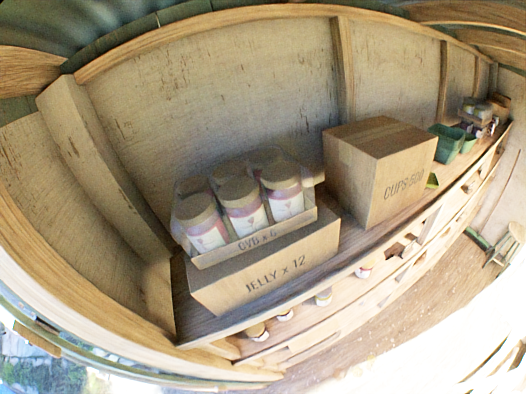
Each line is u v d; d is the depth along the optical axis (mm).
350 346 1385
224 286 314
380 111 627
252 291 359
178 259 510
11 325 72
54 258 145
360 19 380
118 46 235
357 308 913
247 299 369
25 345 1214
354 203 466
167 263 526
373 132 422
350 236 456
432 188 507
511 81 652
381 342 1327
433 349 1092
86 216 303
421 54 533
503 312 897
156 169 451
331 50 439
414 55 527
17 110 122
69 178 273
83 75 229
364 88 547
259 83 434
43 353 1260
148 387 1256
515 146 917
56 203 222
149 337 263
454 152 513
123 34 247
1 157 96
